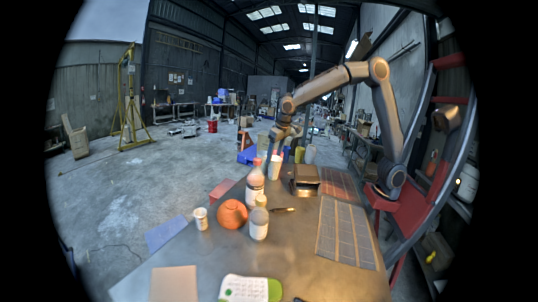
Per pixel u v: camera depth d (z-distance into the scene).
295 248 0.363
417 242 0.594
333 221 0.463
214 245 0.344
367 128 2.523
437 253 0.349
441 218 0.548
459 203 0.262
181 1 4.011
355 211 0.510
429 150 0.929
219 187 1.083
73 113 1.611
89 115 2.185
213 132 4.365
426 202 0.270
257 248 0.357
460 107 0.418
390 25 1.615
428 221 0.254
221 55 7.520
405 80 1.502
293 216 0.492
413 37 1.066
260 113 9.222
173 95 5.319
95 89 2.211
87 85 1.901
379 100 0.406
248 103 8.254
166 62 4.584
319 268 0.298
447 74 0.544
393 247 0.361
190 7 4.552
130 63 1.906
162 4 3.343
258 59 12.041
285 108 0.540
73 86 1.428
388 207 0.434
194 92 6.513
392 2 0.726
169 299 0.175
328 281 0.259
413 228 0.289
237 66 9.411
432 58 0.700
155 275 0.210
